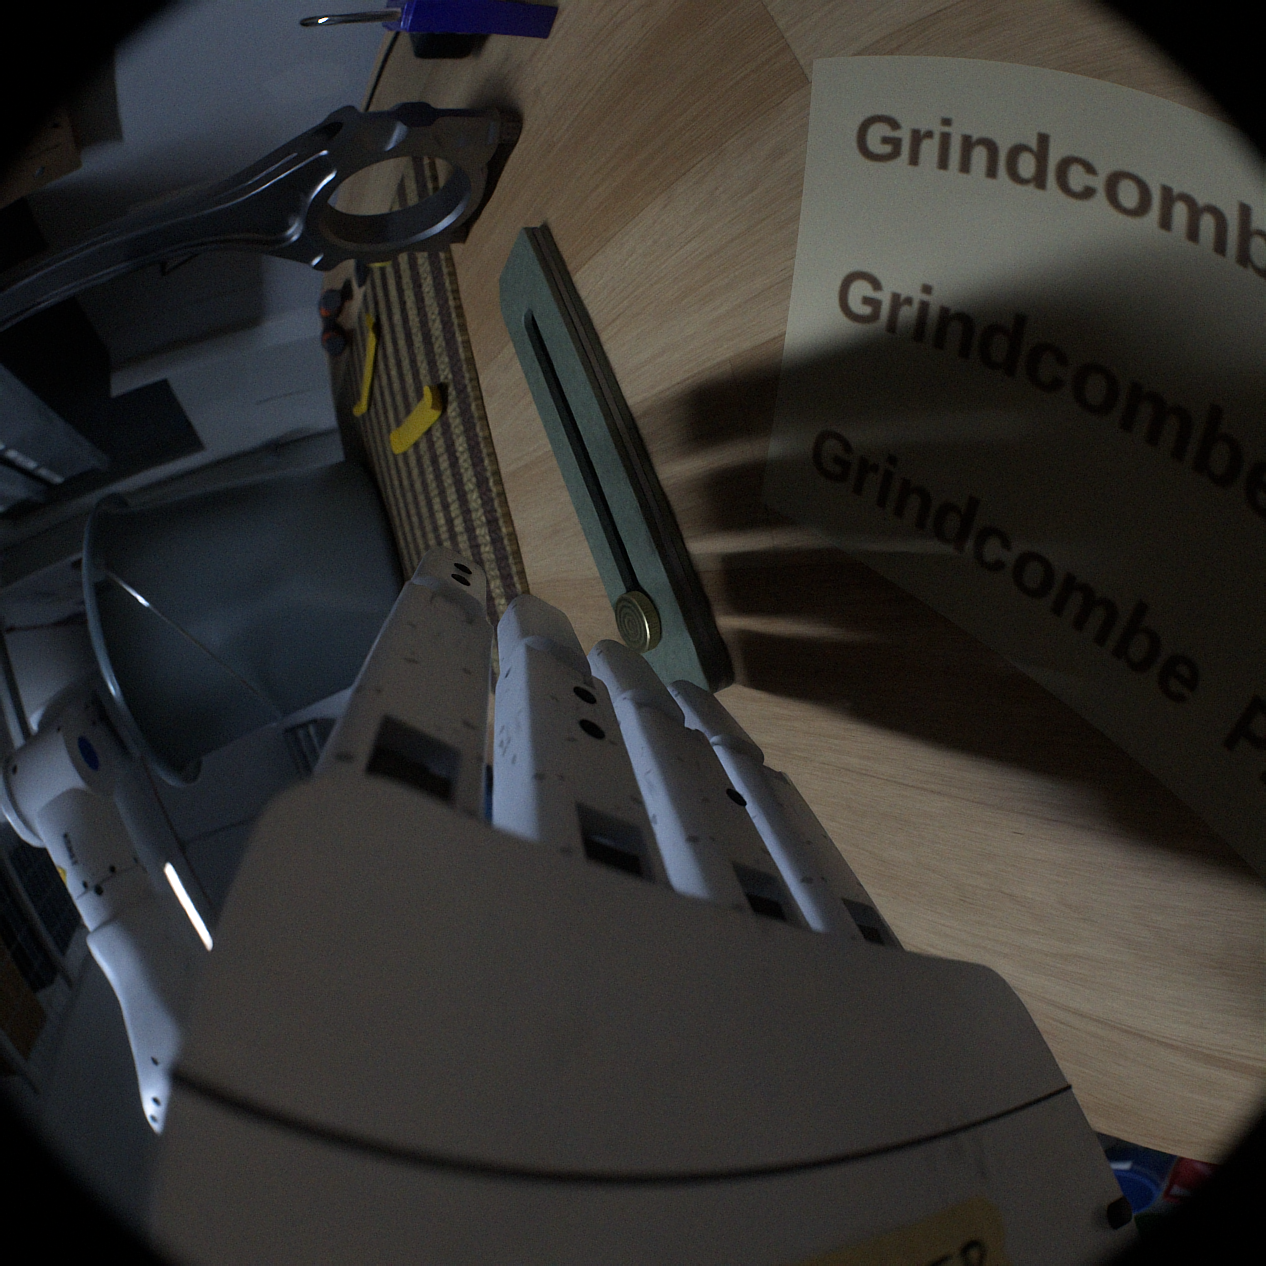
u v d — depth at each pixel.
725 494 0.133
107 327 0.440
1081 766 0.077
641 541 0.152
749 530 0.130
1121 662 0.067
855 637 0.114
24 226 0.181
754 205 0.095
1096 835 0.076
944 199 0.064
